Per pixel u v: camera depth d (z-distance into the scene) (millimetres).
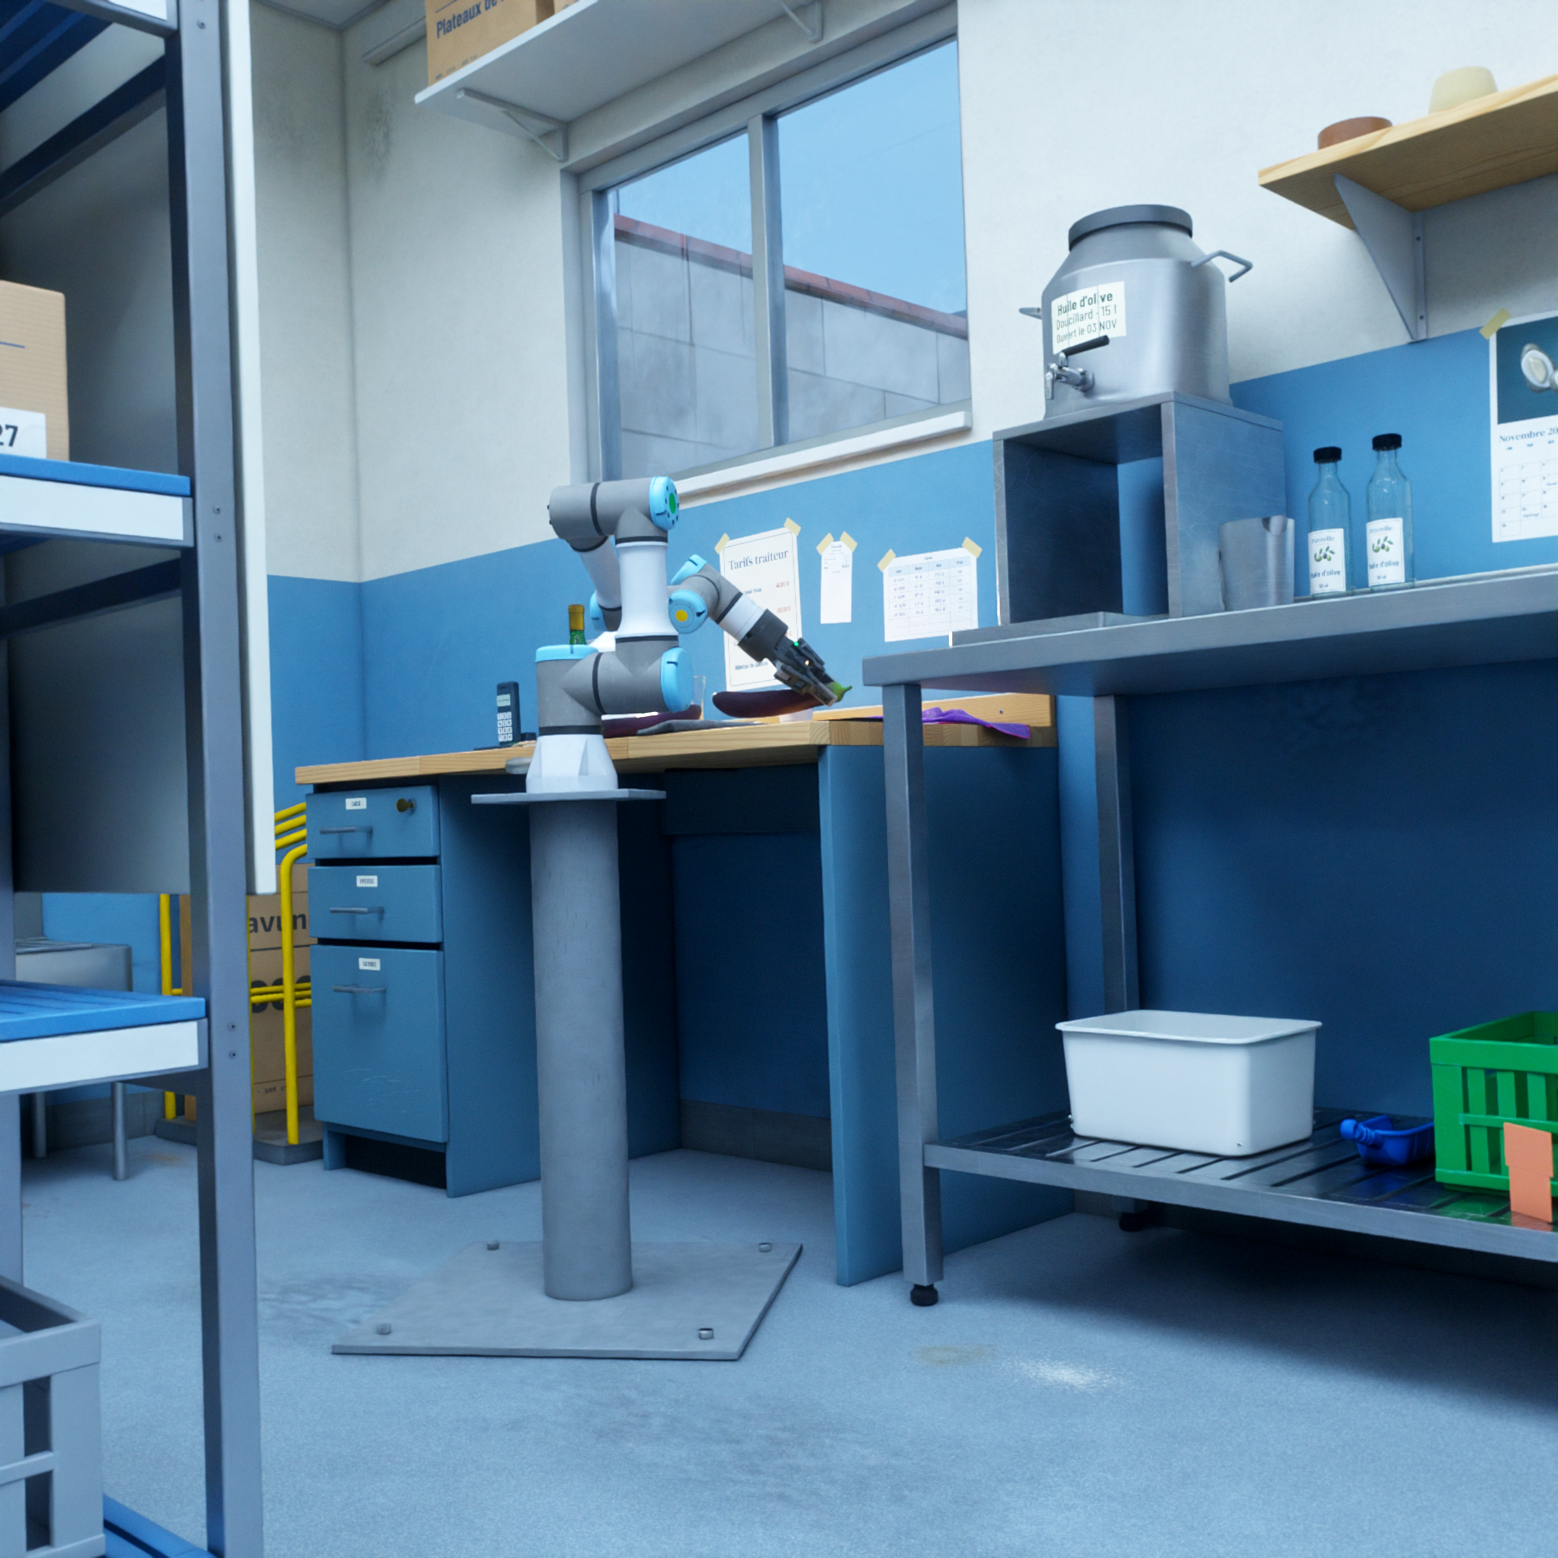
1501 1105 1866
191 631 1217
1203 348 2359
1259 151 2548
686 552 3442
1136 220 2385
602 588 2484
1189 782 2641
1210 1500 1621
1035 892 2751
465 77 3453
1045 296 2452
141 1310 2411
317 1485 1737
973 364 2927
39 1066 1118
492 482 3898
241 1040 1217
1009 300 2872
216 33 1235
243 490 1237
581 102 3590
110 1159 3574
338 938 3295
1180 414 2266
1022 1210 2692
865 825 2461
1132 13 2700
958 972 2601
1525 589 1697
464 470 3974
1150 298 2340
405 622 4152
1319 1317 2182
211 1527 1208
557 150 3694
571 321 3721
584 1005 2335
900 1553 1528
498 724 3554
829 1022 2415
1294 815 2519
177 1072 1254
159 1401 2017
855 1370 2035
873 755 2480
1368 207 2281
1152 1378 1971
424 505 4090
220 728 1215
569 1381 2032
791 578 3235
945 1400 1920
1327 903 2484
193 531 1211
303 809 4091
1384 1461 1702
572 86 3512
